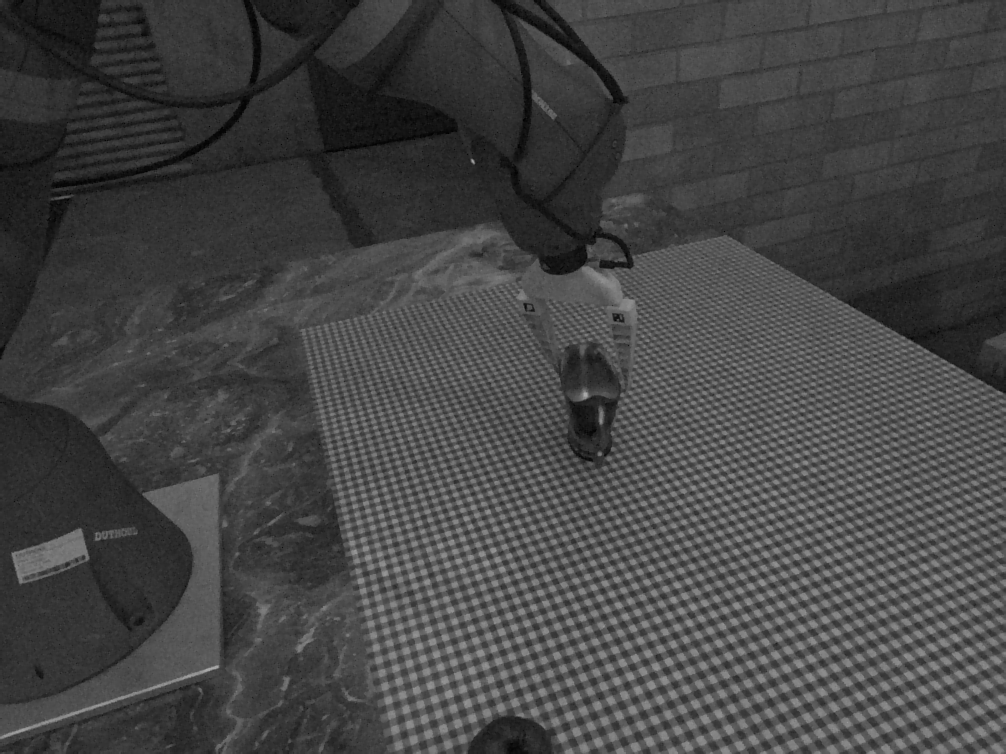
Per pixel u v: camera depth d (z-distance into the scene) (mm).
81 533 652
